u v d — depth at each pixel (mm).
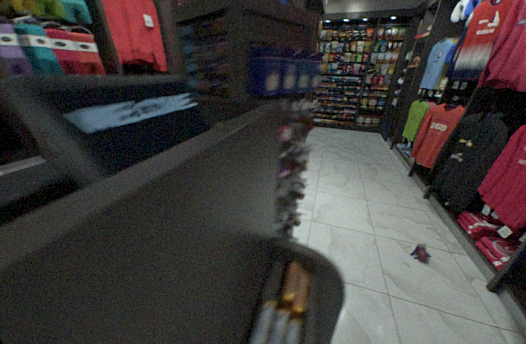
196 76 670
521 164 1393
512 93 1879
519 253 1196
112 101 231
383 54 4553
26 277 79
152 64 2062
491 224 1736
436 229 2039
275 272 582
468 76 2129
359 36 4576
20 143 1177
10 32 1119
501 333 1238
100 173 196
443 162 2175
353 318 1286
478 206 1903
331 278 574
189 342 211
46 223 92
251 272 416
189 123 321
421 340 1196
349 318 1285
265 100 633
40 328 85
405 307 1356
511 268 1234
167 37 2016
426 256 1655
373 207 2342
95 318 108
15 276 75
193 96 357
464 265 1669
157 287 149
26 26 1149
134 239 123
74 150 186
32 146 1216
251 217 352
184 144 188
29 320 81
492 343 1191
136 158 229
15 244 81
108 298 113
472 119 1842
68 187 251
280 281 563
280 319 451
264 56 488
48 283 86
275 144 437
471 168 1830
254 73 518
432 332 1235
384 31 4381
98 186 120
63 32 1342
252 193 336
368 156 3747
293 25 599
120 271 117
